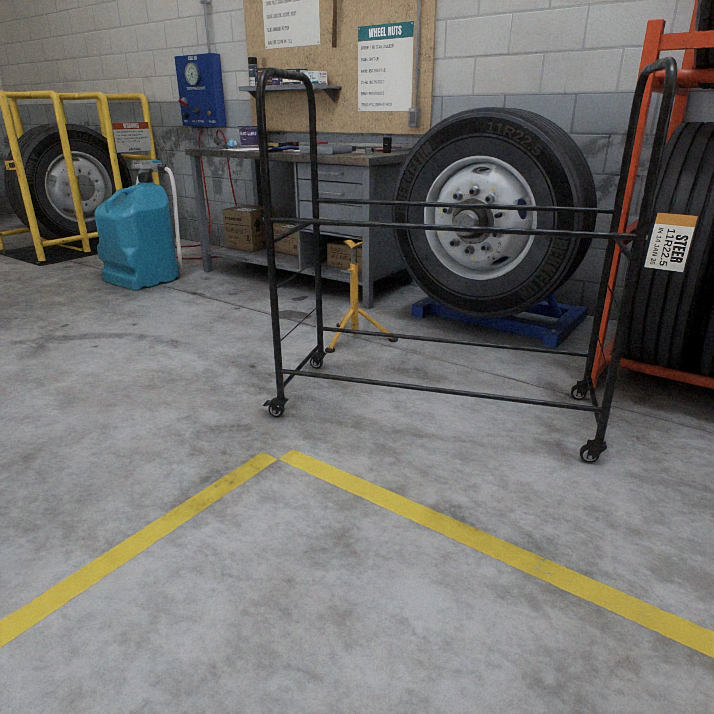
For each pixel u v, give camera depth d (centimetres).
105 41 509.1
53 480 185.2
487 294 282.1
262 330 312.1
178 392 243.2
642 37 272.7
